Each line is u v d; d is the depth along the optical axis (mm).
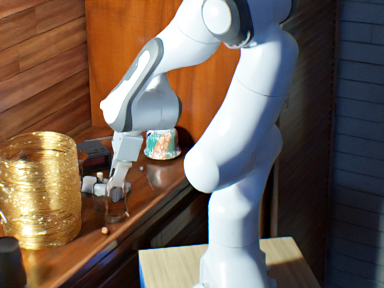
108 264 1947
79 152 2135
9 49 2243
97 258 1856
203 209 2339
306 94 2514
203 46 1621
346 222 2939
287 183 2488
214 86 2328
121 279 1971
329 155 2798
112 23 2472
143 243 2083
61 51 2451
